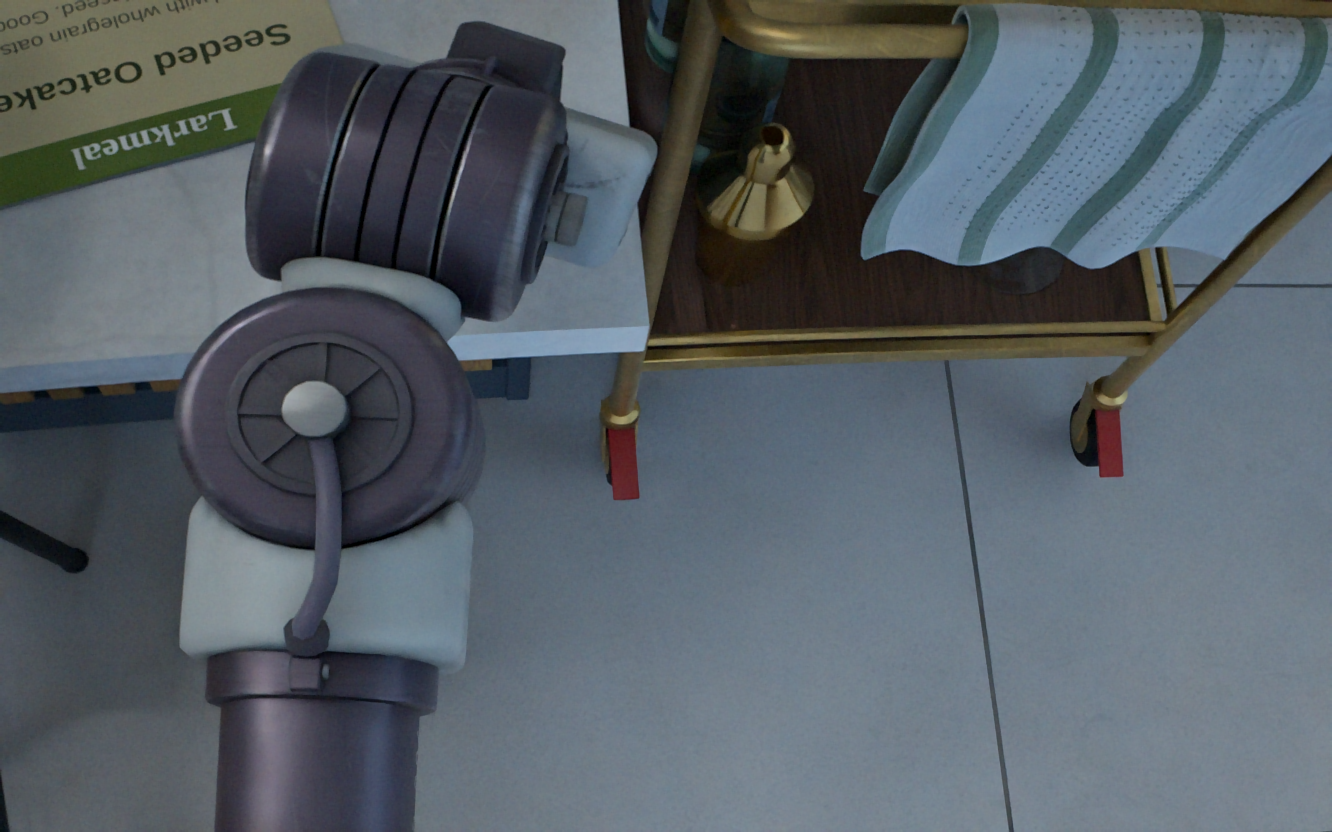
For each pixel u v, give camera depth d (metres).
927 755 1.692
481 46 0.554
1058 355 1.523
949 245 1.042
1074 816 1.710
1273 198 1.004
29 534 1.419
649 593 1.665
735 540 1.684
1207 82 0.858
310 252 0.464
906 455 1.721
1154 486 1.760
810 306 1.474
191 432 0.446
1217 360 1.787
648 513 1.673
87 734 1.565
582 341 0.752
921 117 0.949
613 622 1.656
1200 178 0.967
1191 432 1.773
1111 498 1.751
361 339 0.449
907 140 0.974
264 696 0.462
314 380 0.447
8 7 0.706
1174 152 0.924
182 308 0.710
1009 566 1.726
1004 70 0.836
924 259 1.496
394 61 0.563
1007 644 1.717
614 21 0.754
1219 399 1.783
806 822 1.667
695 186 1.329
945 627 1.709
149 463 1.599
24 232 0.702
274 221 0.456
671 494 1.678
